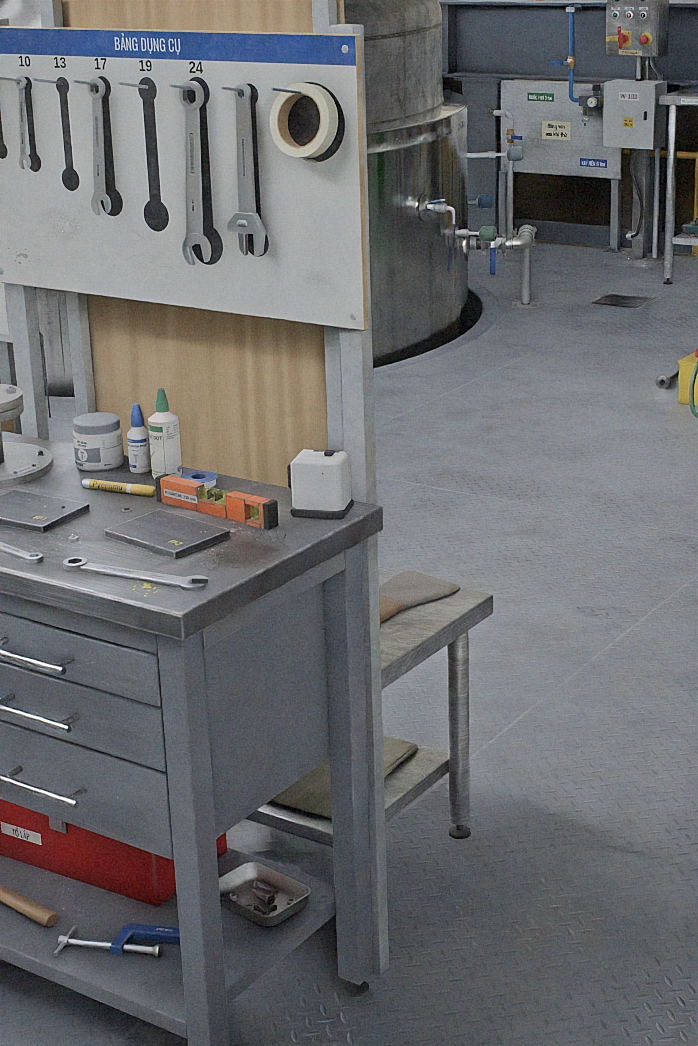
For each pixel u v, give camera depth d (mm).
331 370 2659
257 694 2531
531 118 8676
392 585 3213
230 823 2530
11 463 2811
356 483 2626
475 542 4844
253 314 2622
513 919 3070
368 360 2563
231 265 2617
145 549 2452
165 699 2334
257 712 2539
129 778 2425
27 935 2749
